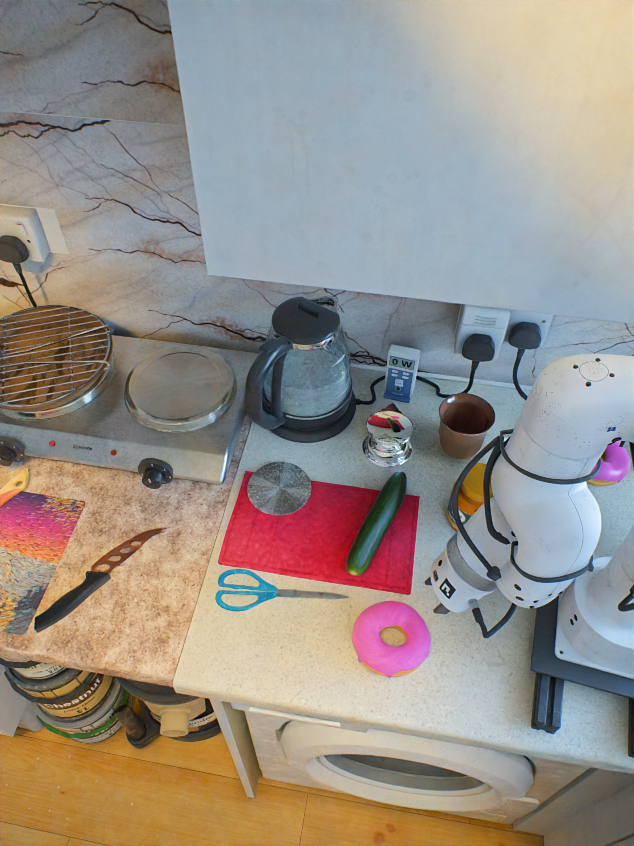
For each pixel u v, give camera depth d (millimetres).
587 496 625
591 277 637
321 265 682
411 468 1104
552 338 1121
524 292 664
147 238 1107
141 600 957
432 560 998
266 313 1189
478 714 858
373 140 571
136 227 1093
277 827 1565
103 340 1136
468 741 851
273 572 980
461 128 550
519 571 660
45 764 1647
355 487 1075
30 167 1039
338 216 634
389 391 1195
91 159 1010
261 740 1330
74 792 1608
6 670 1384
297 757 1202
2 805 1588
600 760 827
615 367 547
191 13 517
